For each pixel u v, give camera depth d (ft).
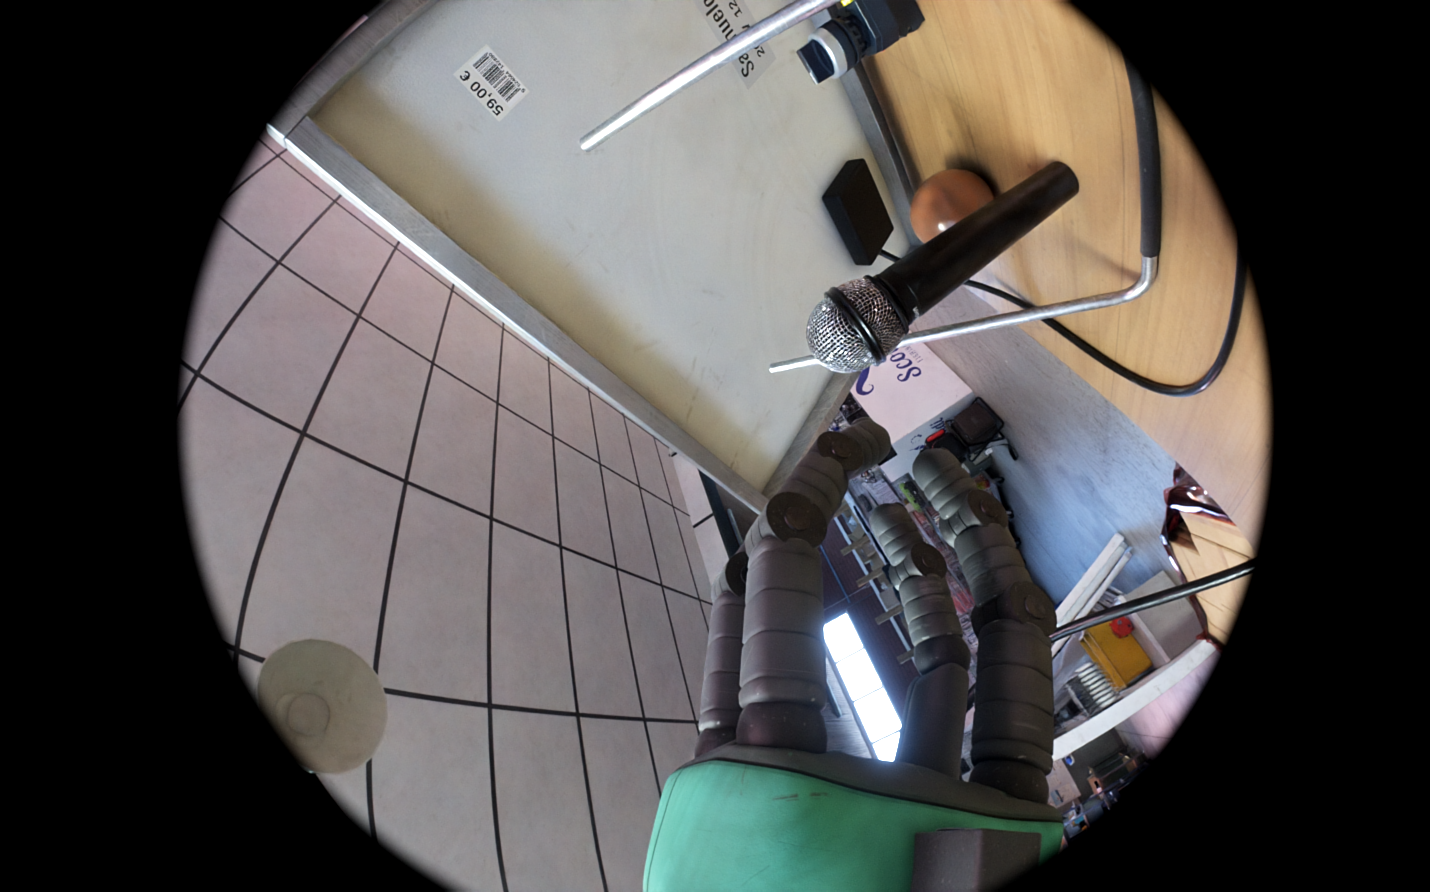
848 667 37.550
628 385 0.956
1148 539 7.549
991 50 0.729
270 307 7.837
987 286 1.322
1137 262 0.758
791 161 1.158
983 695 0.375
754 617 0.356
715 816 0.261
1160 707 12.187
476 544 9.174
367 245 11.529
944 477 0.519
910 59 0.966
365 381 9.070
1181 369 0.809
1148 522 7.196
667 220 0.978
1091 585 8.658
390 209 0.618
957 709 0.453
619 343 0.979
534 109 0.752
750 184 1.094
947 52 0.839
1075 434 8.094
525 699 7.901
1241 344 0.609
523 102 0.737
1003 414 11.483
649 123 0.893
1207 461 0.875
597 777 8.029
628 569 13.127
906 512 0.628
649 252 0.970
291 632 5.359
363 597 6.579
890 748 32.880
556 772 7.434
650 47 0.847
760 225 1.146
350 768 1.295
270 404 6.912
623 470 16.498
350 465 7.709
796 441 1.442
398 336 10.714
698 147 0.978
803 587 0.363
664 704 10.857
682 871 0.253
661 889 0.254
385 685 6.057
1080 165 0.736
